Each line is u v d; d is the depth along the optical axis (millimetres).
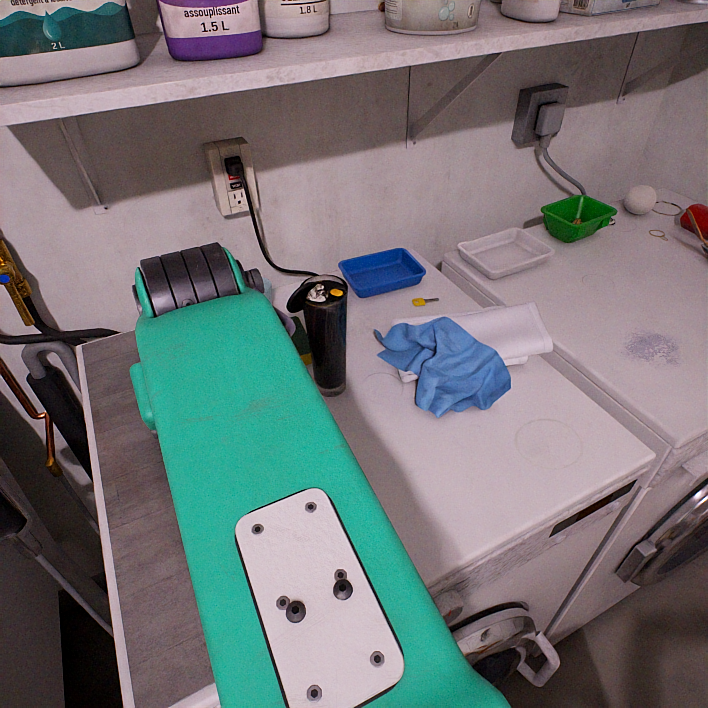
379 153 1000
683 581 1435
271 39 658
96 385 779
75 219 815
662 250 1051
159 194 852
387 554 159
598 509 681
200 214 906
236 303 248
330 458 184
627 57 1146
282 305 932
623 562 1011
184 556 569
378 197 1061
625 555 1002
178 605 529
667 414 716
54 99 469
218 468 181
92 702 1243
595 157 1296
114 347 846
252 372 214
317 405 201
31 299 859
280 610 146
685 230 1113
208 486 175
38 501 1128
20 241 798
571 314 894
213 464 182
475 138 1086
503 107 1071
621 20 713
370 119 948
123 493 633
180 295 256
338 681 134
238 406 201
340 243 1087
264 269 1038
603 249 1059
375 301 935
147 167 819
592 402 736
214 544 161
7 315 856
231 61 566
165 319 240
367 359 816
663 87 1258
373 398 751
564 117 1167
